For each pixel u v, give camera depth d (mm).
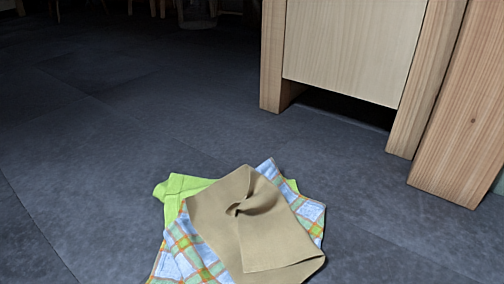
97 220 398
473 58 326
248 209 380
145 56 1100
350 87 543
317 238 369
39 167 497
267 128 630
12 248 343
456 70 347
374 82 509
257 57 1090
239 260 341
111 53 1150
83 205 422
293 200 435
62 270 325
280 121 658
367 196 451
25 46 1355
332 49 528
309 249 335
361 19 469
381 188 467
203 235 373
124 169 500
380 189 465
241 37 1380
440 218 406
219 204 407
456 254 349
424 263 341
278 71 626
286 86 669
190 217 383
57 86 843
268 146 570
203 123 645
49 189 448
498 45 299
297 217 401
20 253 338
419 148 459
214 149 559
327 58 544
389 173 501
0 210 400
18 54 1219
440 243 367
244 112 694
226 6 1931
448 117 381
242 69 965
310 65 573
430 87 449
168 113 685
